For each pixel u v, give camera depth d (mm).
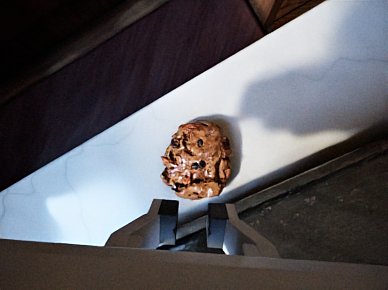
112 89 506
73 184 224
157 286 54
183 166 191
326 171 173
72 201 224
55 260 59
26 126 526
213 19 485
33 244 65
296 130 204
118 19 542
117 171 220
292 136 204
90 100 511
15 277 53
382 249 194
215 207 108
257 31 476
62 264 58
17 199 229
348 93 200
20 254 60
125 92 503
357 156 171
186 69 490
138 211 217
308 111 203
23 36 490
